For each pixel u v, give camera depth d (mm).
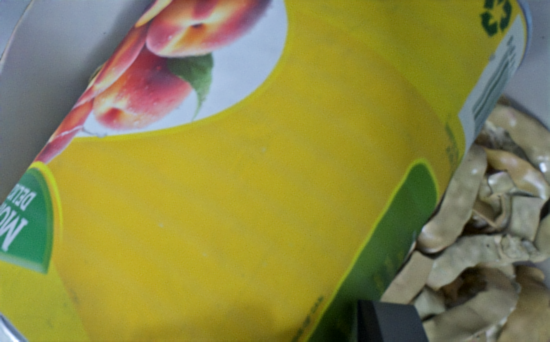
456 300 133
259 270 68
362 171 71
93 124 88
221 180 71
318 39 74
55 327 71
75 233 76
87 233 75
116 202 75
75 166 84
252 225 69
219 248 68
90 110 93
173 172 74
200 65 80
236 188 70
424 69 73
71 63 173
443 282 134
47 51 165
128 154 79
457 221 136
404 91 72
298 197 69
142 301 68
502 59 79
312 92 72
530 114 144
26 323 73
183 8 90
